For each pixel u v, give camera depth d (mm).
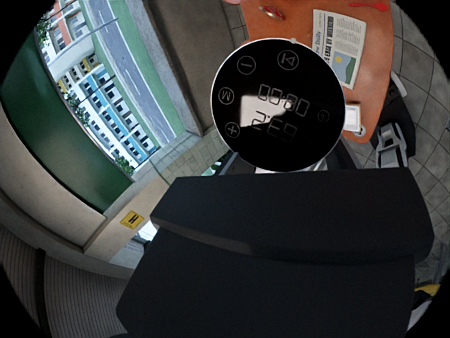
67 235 782
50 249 538
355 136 455
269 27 377
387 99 424
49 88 320
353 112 384
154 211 50
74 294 577
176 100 1288
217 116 77
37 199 459
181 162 1447
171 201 50
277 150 71
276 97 56
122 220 1203
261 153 77
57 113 475
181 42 871
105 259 1160
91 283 950
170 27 718
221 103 71
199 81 1219
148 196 1339
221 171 73
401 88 277
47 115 402
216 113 76
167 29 716
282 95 54
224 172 71
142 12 476
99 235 1033
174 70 938
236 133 78
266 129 68
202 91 1303
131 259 1721
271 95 57
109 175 1050
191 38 898
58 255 623
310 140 59
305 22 265
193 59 1044
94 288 939
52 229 620
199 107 1380
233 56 52
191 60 1039
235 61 54
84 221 934
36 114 305
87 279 931
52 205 612
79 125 673
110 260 1273
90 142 804
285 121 61
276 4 260
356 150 1034
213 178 50
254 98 61
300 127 58
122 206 1188
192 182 54
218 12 836
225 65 57
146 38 746
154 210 51
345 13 128
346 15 132
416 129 348
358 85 306
